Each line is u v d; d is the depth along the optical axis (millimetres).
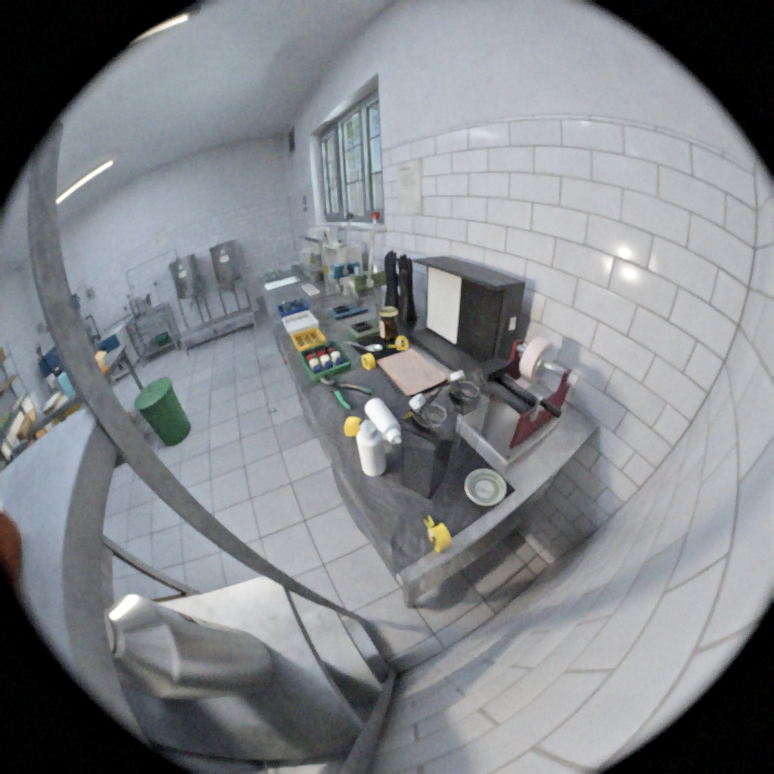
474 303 866
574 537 902
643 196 334
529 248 735
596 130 324
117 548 483
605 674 81
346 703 191
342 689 384
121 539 1030
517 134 533
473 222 888
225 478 1600
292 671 217
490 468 623
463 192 854
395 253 1206
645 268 428
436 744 105
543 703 102
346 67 910
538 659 219
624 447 636
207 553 1149
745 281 162
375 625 940
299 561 1197
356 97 1121
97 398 99
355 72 889
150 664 61
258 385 2455
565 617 303
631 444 610
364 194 1668
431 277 1017
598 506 767
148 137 990
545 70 282
